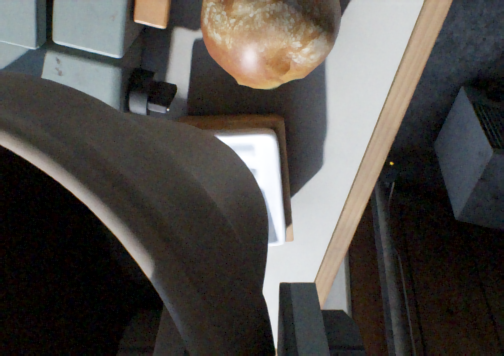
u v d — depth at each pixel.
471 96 1.283
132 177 0.087
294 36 0.378
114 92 0.397
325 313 0.106
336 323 0.103
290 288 0.106
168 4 0.370
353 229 0.542
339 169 0.506
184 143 0.140
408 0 0.417
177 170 0.097
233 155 0.170
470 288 1.271
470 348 1.128
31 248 0.177
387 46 0.438
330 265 0.571
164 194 0.090
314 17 0.379
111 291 0.193
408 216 1.441
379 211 1.268
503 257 1.390
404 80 0.452
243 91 0.472
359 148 0.492
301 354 0.090
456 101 1.337
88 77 0.391
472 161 1.170
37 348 0.169
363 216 1.402
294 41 0.381
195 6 0.435
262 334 0.099
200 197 0.097
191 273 0.084
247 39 0.380
